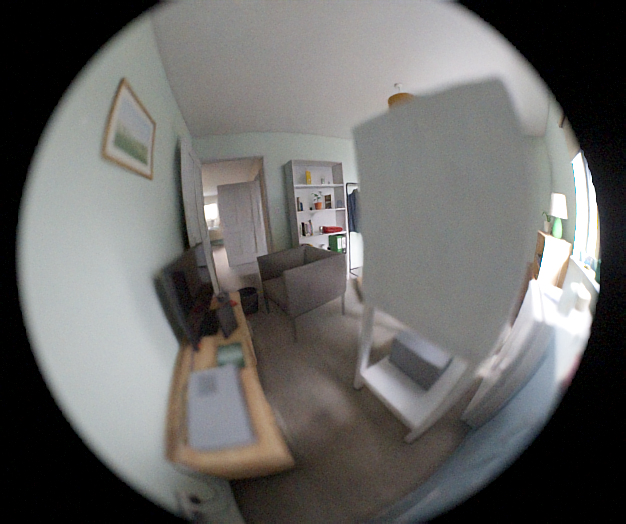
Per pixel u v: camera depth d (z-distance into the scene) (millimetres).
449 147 276
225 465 233
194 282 855
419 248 440
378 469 351
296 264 1991
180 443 220
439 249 379
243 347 778
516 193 157
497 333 216
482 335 260
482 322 264
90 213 230
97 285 252
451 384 582
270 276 1906
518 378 203
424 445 397
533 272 837
